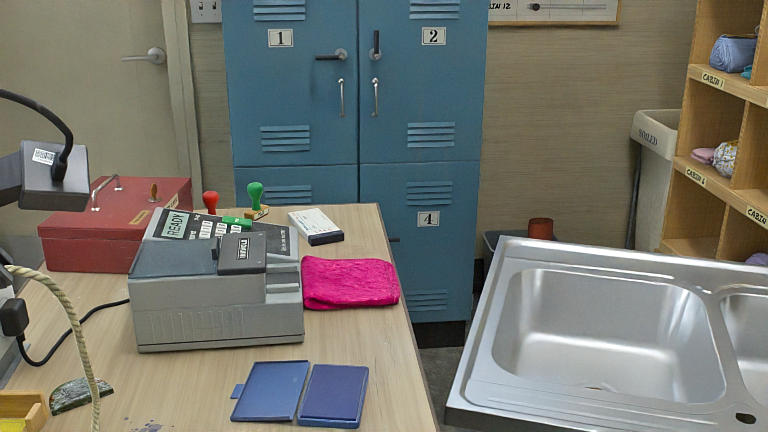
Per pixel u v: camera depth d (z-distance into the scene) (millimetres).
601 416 948
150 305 905
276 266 1005
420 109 2216
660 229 2633
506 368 1251
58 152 446
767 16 1884
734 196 2044
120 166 2797
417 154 2271
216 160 2671
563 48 2643
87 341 964
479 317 1173
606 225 2947
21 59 2602
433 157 2281
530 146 2779
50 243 1136
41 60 2611
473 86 2205
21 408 795
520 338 1382
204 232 1049
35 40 2582
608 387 1245
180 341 931
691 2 2625
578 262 1386
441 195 2331
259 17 2059
